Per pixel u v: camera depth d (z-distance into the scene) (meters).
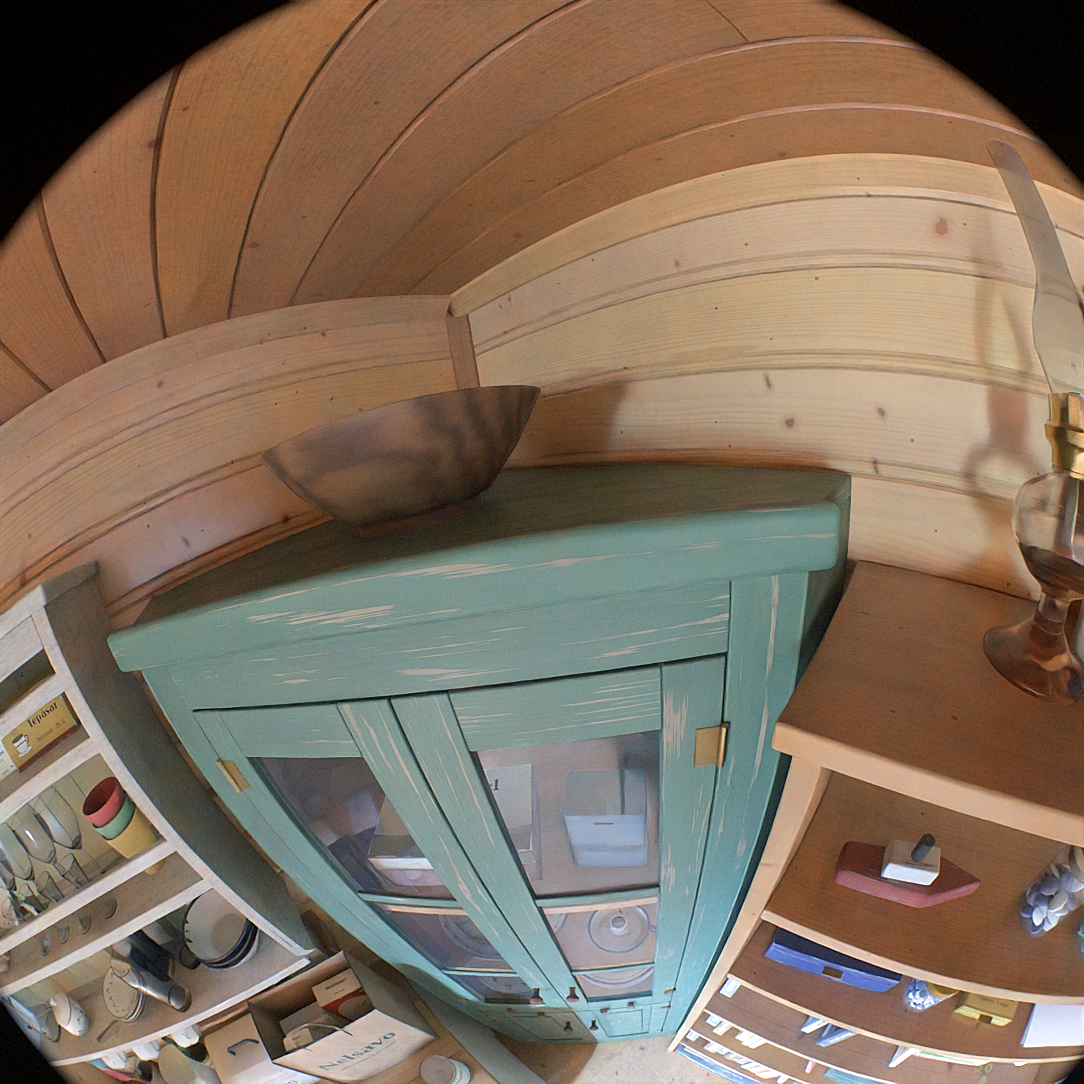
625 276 0.403
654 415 0.479
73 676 0.202
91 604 0.288
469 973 0.564
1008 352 0.165
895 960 0.196
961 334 0.194
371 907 0.446
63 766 0.191
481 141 0.177
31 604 0.151
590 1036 0.953
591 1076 0.919
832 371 0.311
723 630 0.260
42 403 0.163
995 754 0.131
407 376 0.597
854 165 0.145
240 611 0.224
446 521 0.345
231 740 0.304
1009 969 0.114
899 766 0.153
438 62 0.070
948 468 0.267
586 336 0.486
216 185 0.102
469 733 0.293
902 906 0.238
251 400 0.433
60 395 0.186
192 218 0.121
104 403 0.262
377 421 0.238
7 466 0.150
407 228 0.305
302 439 0.235
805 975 0.347
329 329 0.475
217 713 0.290
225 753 0.313
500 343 0.594
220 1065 0.295
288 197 0.169
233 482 0.451
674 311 0.391
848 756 0.174
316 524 0.560
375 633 0.257
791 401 0.357
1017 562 0.239
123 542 0.344
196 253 0.171
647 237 0.355
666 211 0.307
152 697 0.406
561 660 0.268
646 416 0.488
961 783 0.129
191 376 0.353
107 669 0.290
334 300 0.439
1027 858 0.195
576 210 0.332
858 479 0.343
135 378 0.283
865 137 0.101
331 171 0.159
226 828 0.466
